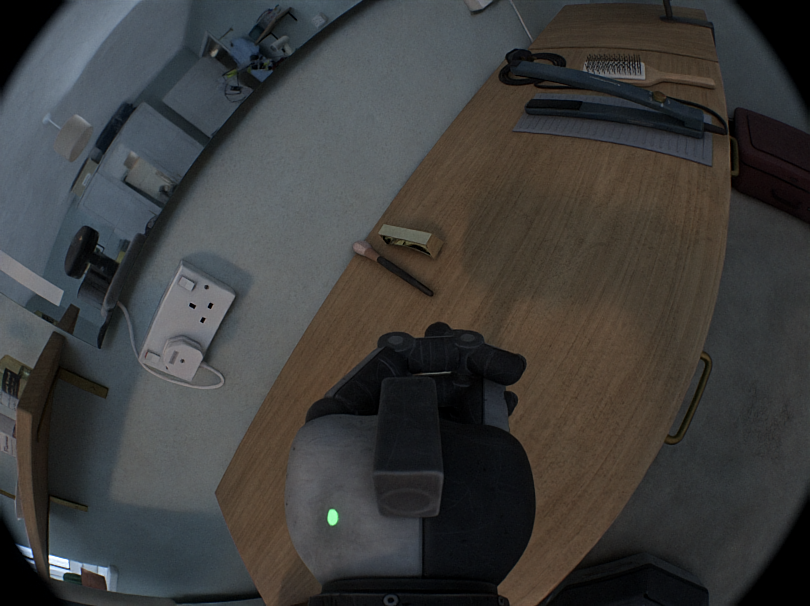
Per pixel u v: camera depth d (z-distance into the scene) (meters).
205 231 0.349
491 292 0.328
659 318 0.213
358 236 0.509
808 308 0.380
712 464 0.492
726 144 0.198
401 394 0.076
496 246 0.349
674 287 0.212
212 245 0.362
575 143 0.340
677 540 0.452
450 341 0.145
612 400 0.214
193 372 0.344
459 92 0.519
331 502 0.076
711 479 0.474
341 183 0.452
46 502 0.194
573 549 0.173
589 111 0.325
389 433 0.065
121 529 0.341
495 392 0.140
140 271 0.305
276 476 0.390
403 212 0.474
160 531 0.409
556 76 0.305
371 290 0.438
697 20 0.243
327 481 0.081
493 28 0.499
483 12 0.464
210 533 0.500
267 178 0.378
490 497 0.077
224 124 0.310
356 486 0.074
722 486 0.438
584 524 0.179
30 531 0.102
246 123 0.328
